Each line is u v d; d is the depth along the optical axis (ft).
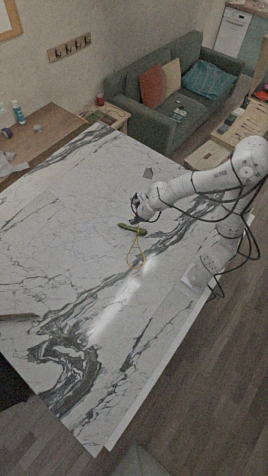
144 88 6.994
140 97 7.674
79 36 5.504
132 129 7.624
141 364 3.022
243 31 10.573
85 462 4.338
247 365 5.266
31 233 3.990
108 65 6.944
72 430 2.642
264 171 1.602
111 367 2.999
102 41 6.205
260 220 7.342
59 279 3.590
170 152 8.040
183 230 4.072
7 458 4.322
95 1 5.284
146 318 3.322
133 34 6.954
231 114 7.620
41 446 4.451
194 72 8.968
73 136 5.618
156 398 4.932
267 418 4.725
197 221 4.172
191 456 4.405
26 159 4.938
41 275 3.616
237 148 1.723
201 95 8.511
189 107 8.015
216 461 4.356
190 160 6.458
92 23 5.608
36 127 5.324
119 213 4.229
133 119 7.266
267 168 1.592
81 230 4.037
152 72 6.977
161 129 6.788
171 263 3.756
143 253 3.838
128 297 3.470
